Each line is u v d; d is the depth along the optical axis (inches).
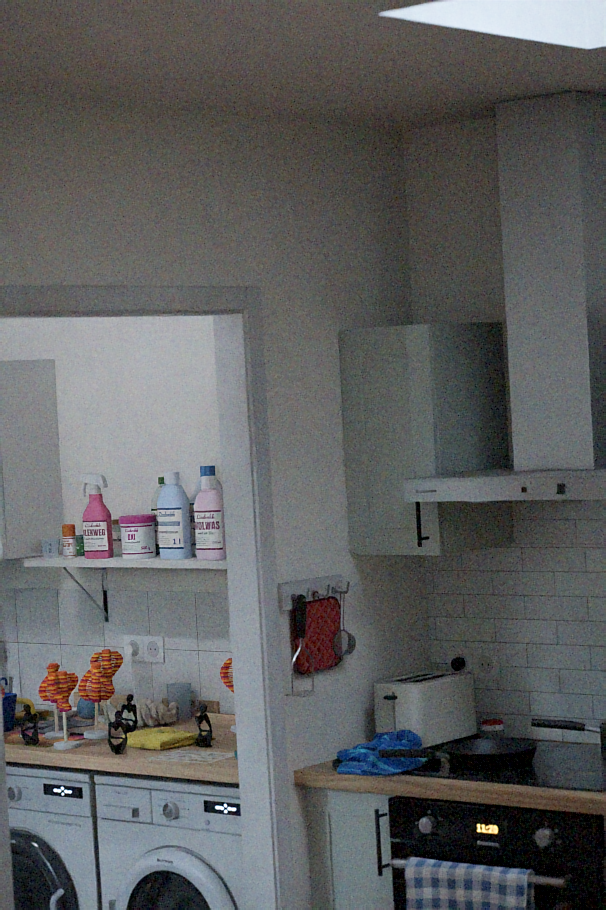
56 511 272.51
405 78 196.60
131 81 189.14
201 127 211.13
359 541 226.52
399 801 211.09
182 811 231.13
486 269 230.54
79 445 270.94
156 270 205.70
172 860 230.40
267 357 217.97
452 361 222.41
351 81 196.62
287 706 219.07
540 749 222.35
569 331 212.78
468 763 211.70
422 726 222.67
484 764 211.07
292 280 221.31
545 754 219.24
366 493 225.57
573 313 212.37
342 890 218.86
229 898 227.14
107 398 267.36
